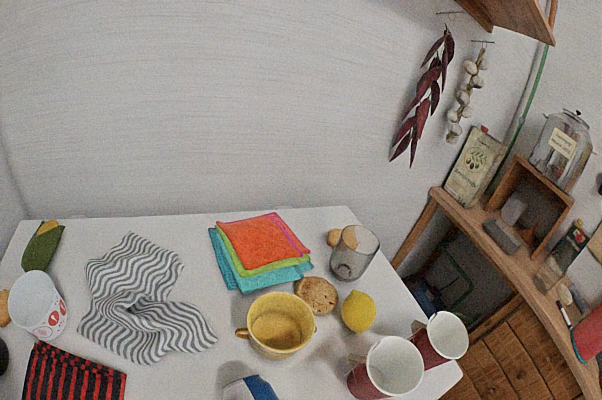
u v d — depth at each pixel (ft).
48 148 1.179
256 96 1.637
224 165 1.885
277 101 1.714
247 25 1.304
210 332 1.040
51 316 0.673
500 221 2.820
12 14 0.467
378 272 1.655
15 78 0.755
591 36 1.068
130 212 1.800
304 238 1.794
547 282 1.840
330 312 1.319
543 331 1.435
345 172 2.383
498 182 3.448
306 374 0.994
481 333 2.294
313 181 2.310
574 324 1.255
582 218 1.878
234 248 1.421
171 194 1.859
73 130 1.221
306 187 2.326
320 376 0.995
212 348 1.005
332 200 2.563
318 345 1.140
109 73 1.139
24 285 0.697
